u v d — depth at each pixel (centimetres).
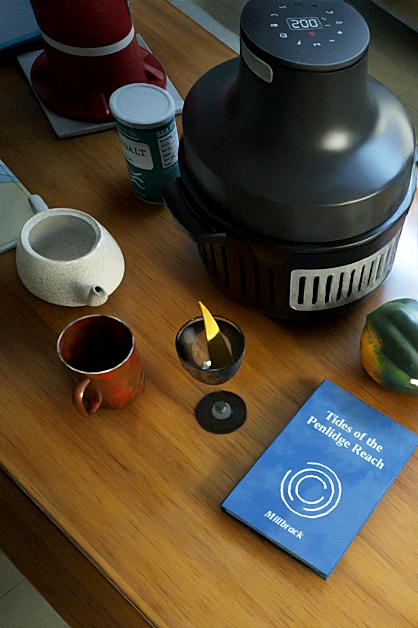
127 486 73.1
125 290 85.5
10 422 74.4
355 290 89.2
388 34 250.8
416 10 222.1
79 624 92.3
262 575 70.9
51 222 82.1
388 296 92.5
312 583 71.4
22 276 78.4
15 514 98.1
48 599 93.3
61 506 70.8
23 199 89.2
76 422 75.7
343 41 63.4
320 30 63.6
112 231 89.8
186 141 69.4
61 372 78.4
